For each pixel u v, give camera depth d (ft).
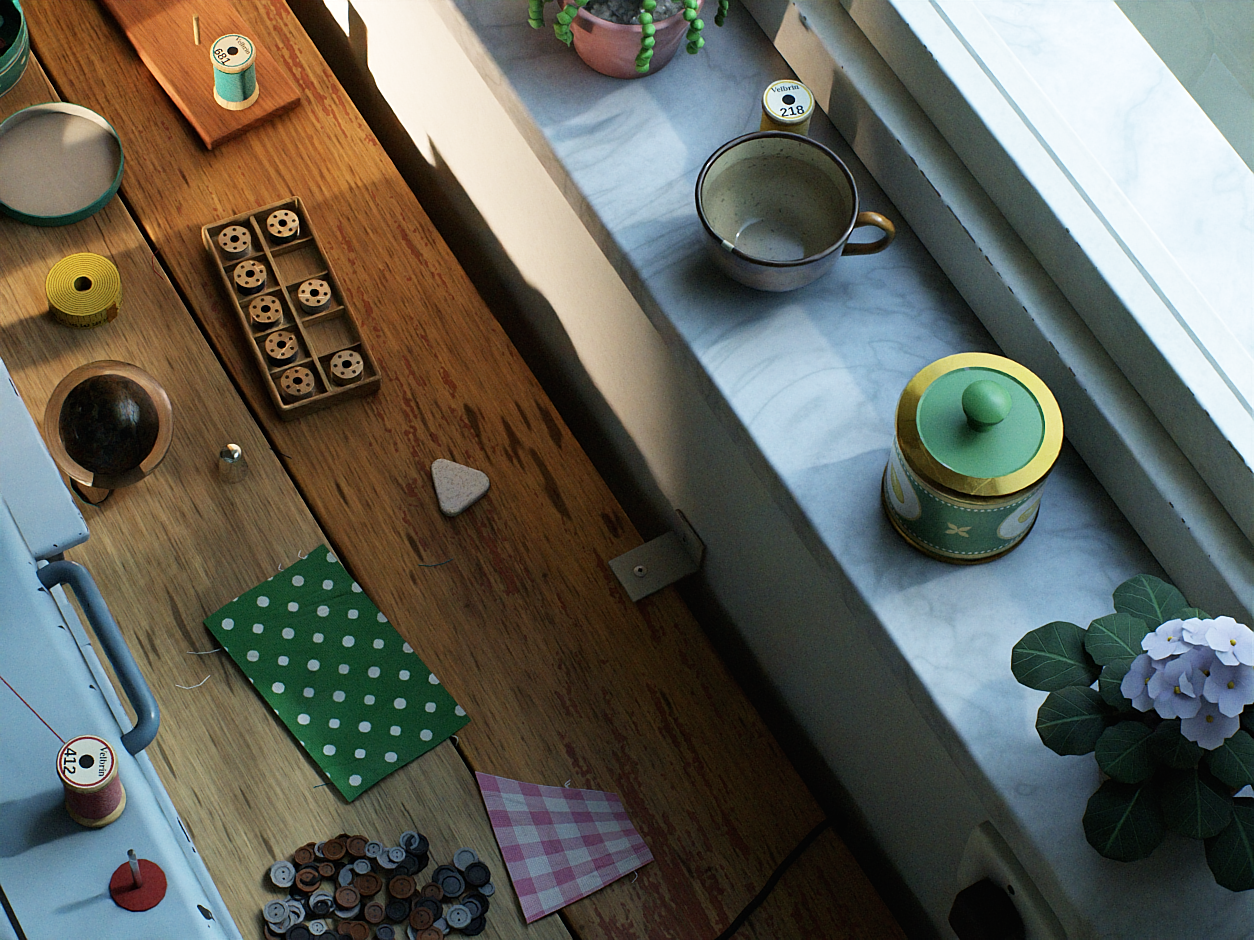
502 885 6.150
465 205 6.891
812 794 6.519
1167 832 5.368
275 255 6.823
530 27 6.152
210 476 6.570
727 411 5.768
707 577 6.515
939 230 5.840
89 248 6.834
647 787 6.267
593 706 6.350
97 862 5.112
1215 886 5.322
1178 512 5.474
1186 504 5.480
